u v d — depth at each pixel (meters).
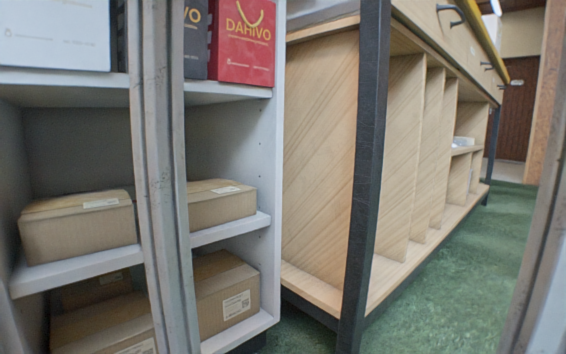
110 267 0.348
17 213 0.392
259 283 0.591
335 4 0.510
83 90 0.332
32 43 0.246
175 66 0.254
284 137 0.685
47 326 0.467
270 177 0.536
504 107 5.126
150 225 0.276
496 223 1.475
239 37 0.421
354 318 0.506
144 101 0.253
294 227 0.699
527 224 1.475
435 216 0.975
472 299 0.802
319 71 0.576
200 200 0.451
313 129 0.611
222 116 0.643
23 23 0.237
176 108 0.263
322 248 0.635
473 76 0.912
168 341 0.311
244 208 0.526
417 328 0.687
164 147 0.255
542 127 2.536
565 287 0.126
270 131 0.519
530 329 0.141
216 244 0.751
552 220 0.135
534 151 2.618
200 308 0.492
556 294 0.129
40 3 0.243
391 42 0.560
